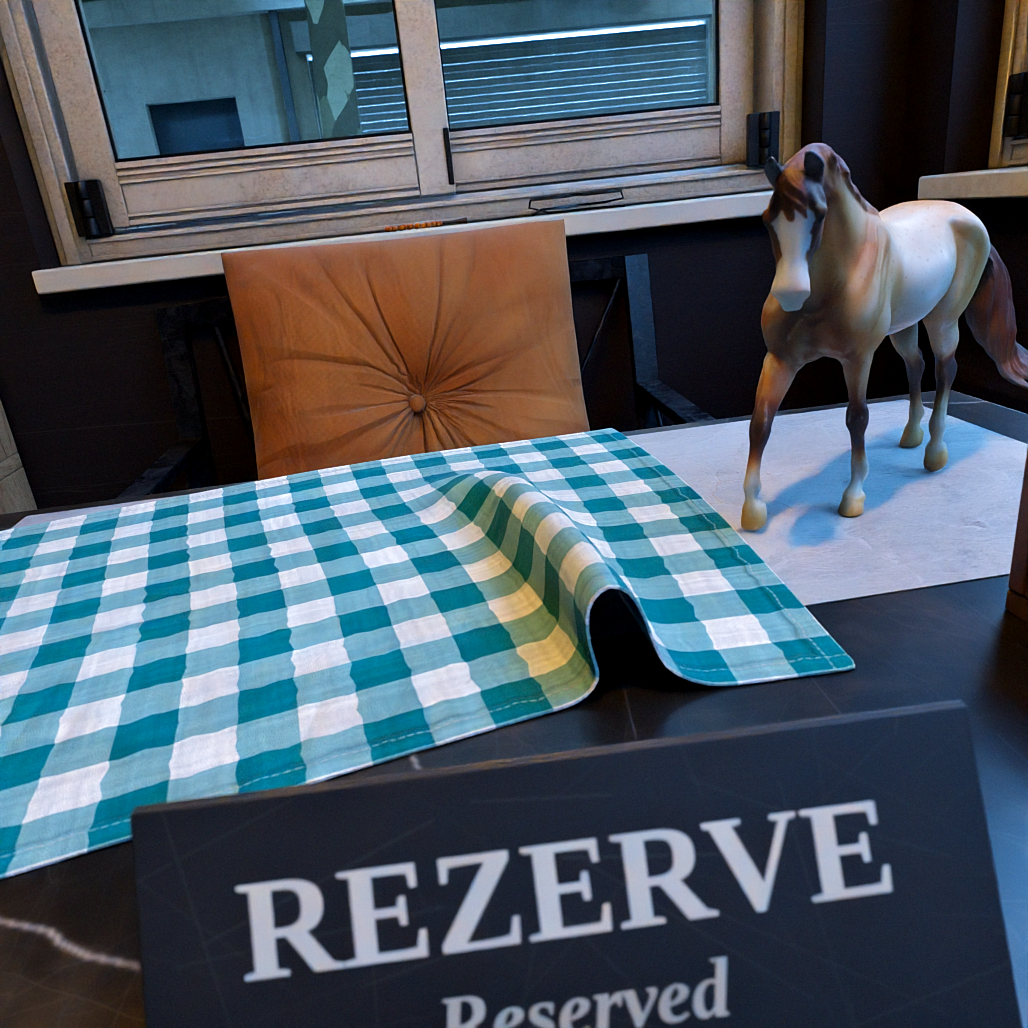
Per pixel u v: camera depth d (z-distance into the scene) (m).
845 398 1.246
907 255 0.327
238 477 1.184
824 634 0.265
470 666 0.267
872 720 0.142
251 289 0.957
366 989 0.135
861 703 0.231
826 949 0.138
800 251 0.268
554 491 0.417
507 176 1.176
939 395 0.388
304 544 0.384
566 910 0.137
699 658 0.258
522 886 0.138
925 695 0.231
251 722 0.250
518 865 0.138
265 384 0.944
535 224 1.022
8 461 1.099
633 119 1.168
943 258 0.333
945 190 0.992
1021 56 0.965
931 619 0.269
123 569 0.377
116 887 0.193
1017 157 0.992
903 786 0.141
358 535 0.387
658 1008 0.136
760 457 0.338
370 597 0.323
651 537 0.351
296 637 0.298
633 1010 0.136
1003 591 0.282
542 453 0.484
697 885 0.138
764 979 0.137
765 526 0.353
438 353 0.952
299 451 0.932
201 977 0.135
